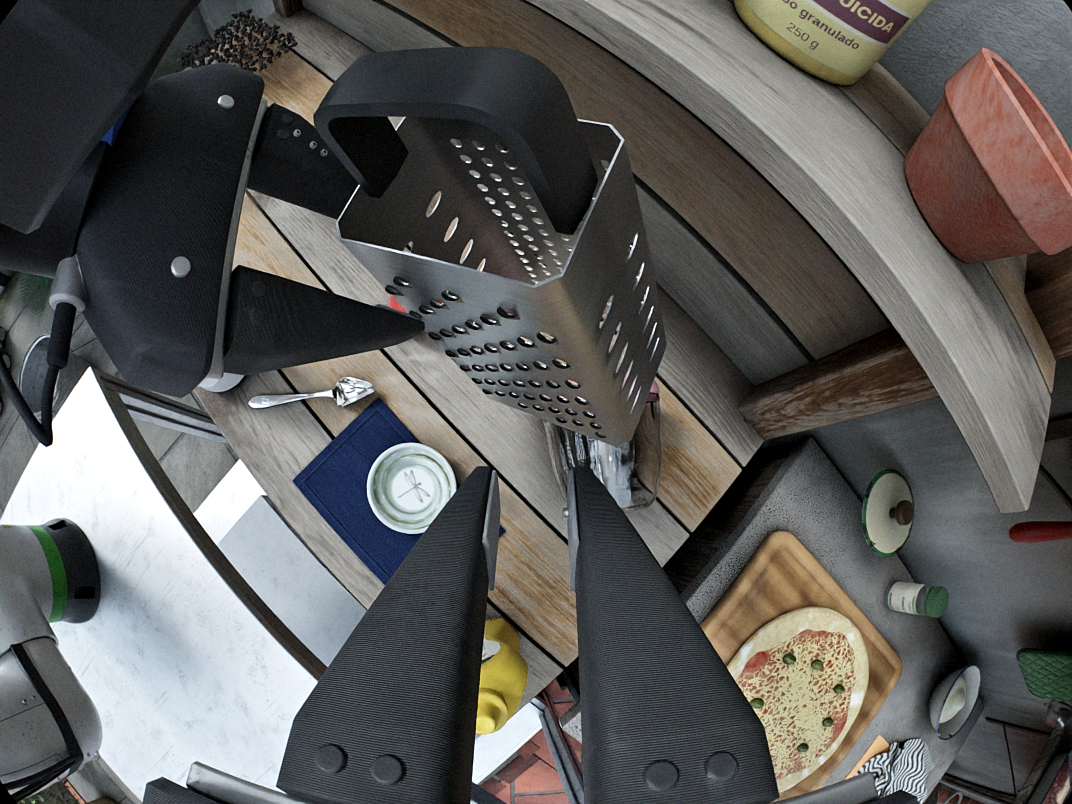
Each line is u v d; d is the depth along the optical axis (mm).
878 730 515
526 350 171
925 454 432
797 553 528
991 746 611
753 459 722
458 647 66
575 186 111
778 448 672
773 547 524
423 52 89
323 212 159
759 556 523
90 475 442
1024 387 167
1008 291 179
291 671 448
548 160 96
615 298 161
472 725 65
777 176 174
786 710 471
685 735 51
